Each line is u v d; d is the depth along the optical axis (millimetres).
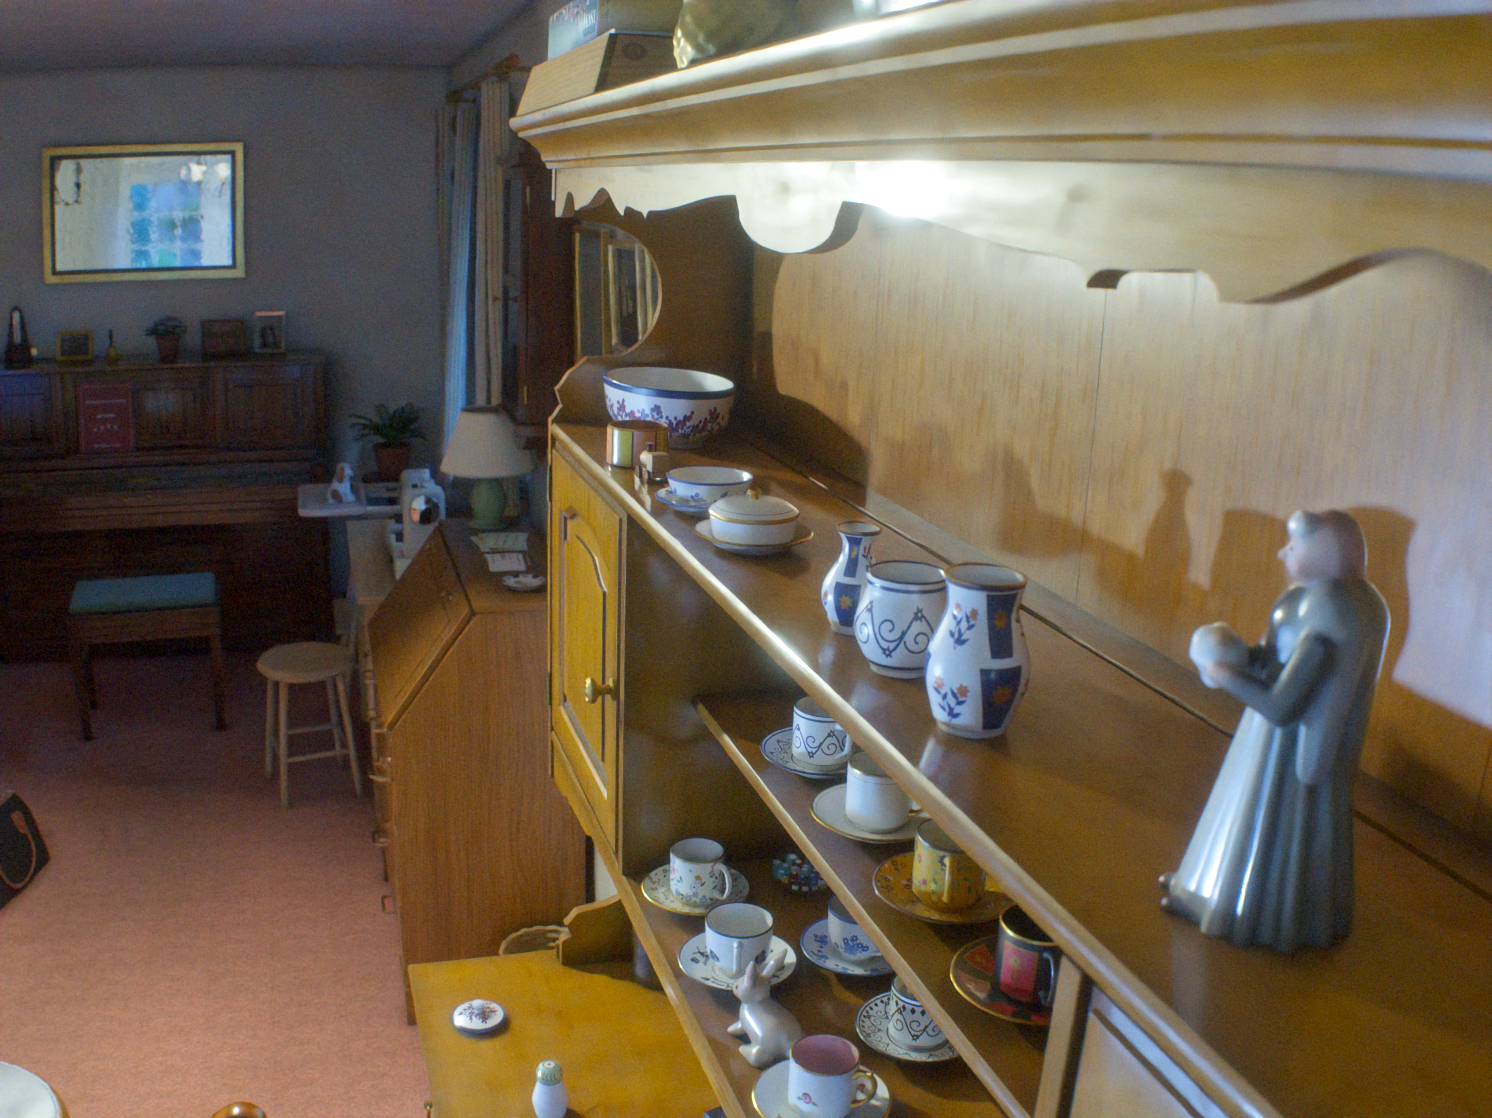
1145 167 503
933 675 778
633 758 1434
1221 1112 483
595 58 1281
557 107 1366
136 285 5141
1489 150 329
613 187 1359
